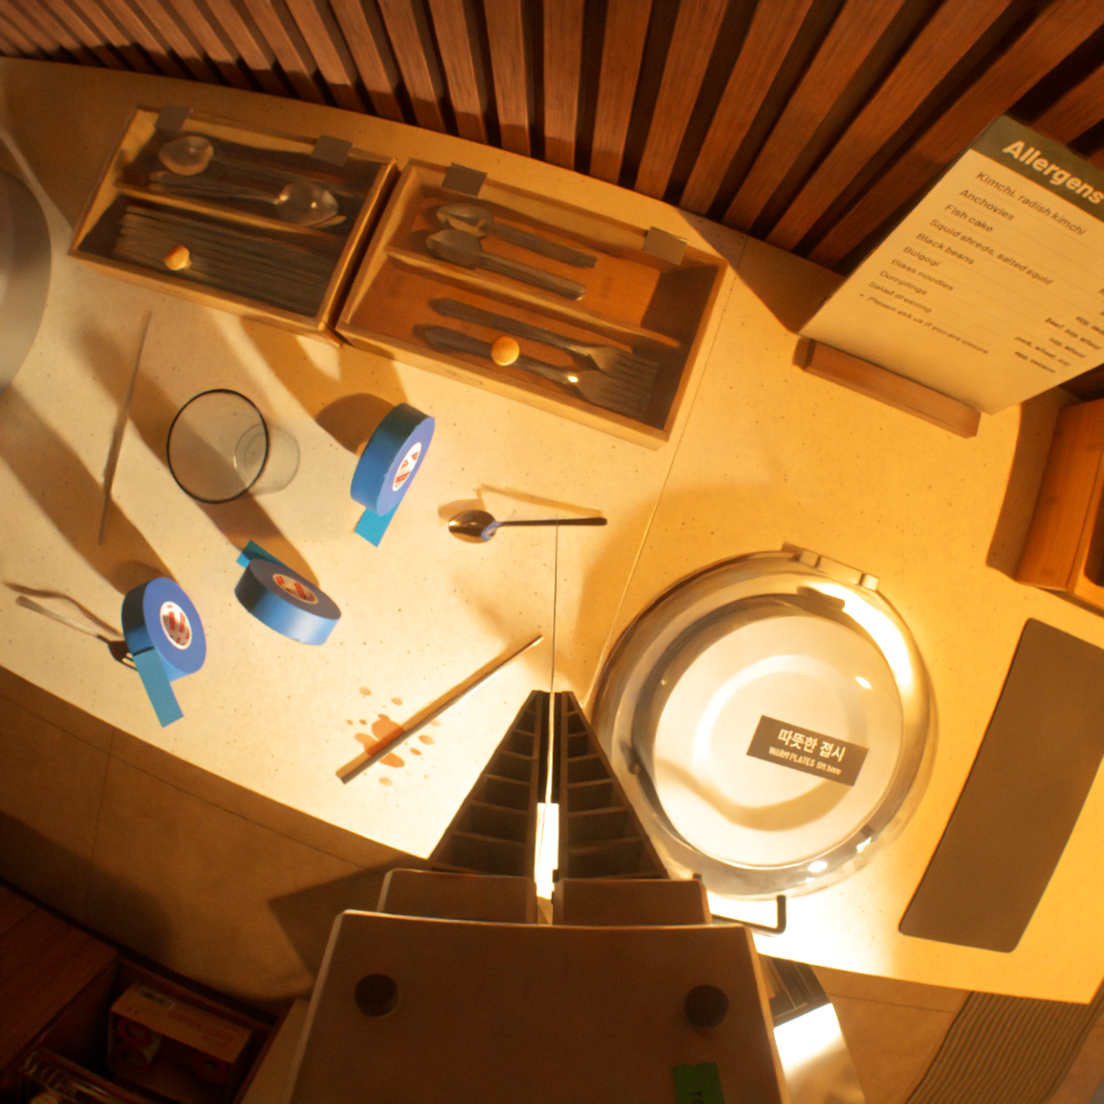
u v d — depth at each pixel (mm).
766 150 445
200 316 570
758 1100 67
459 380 565
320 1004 77
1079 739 598
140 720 582
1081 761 599
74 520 574
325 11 429
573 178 573
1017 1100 1550
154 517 576
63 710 1455
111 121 559
